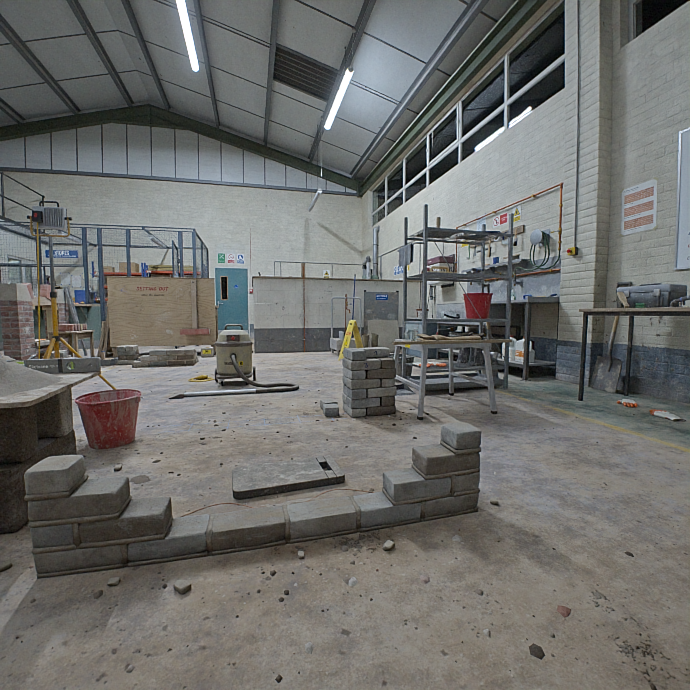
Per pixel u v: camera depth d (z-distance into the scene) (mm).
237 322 9745
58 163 8300
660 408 2441
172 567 907
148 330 5480
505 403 2636
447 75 5709
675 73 2534
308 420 2226
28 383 1109
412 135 6991
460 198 5459
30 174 8163
